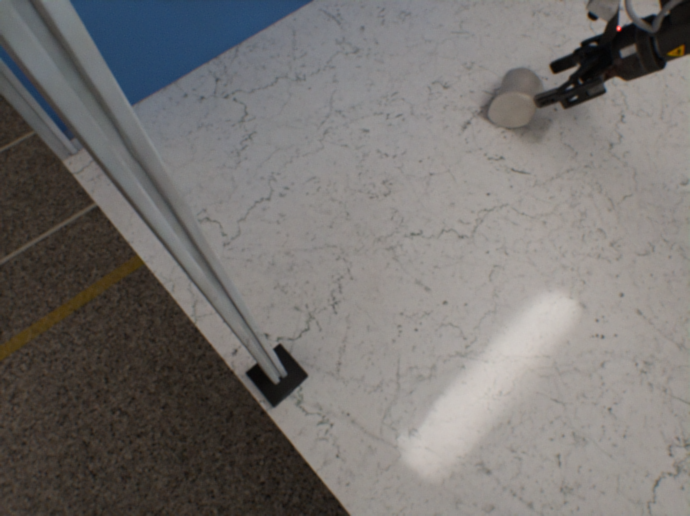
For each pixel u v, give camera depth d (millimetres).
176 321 1507
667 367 592
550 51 852
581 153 746
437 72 825
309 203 698
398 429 555
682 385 582
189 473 1307
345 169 727
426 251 663
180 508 1268
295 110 781
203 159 733
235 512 1265
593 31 877
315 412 563
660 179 724
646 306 629
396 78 817
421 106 788
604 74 625
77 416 1373
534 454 544
